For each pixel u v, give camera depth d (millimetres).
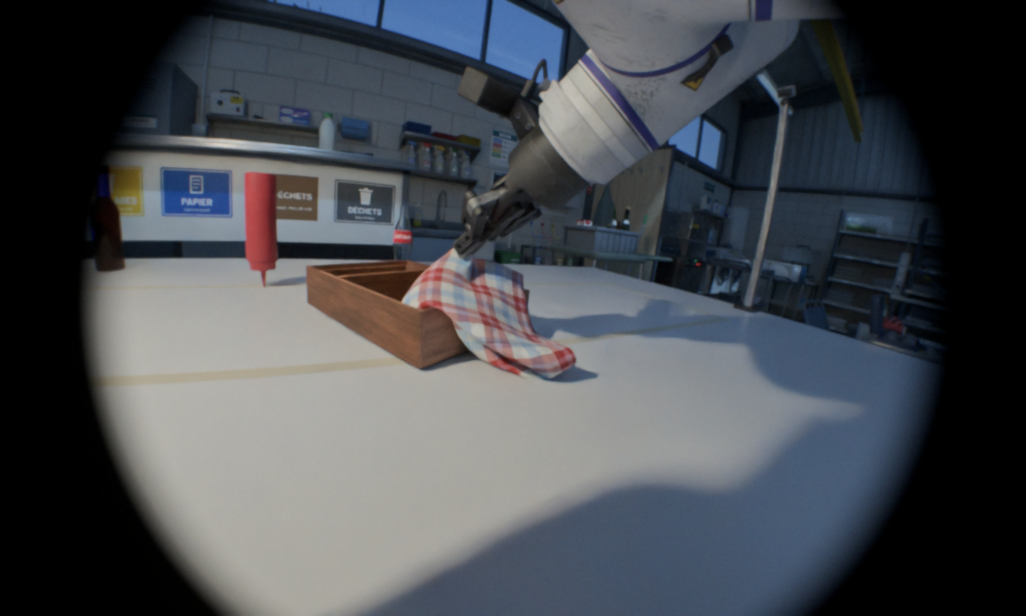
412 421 228
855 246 4379
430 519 149
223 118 1764
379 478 171
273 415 206
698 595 116
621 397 298
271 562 109
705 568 129
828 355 485
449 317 319
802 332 639
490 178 3070
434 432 219
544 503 168
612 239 1841
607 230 1791
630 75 183
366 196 1356
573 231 1930
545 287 820
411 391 269
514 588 119
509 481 183
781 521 154
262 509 133
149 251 1522
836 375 392
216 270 603
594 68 209
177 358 248
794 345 529
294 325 375
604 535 149
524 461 201
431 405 252
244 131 1976
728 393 322
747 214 5682
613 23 134
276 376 256
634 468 202
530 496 173
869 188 4142
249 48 1822
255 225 473
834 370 412
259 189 463
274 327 359
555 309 607
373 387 266
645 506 170
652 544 144
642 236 3040
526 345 303
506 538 144
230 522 121
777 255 5511
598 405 280
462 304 314
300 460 171
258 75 1914
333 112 2277
